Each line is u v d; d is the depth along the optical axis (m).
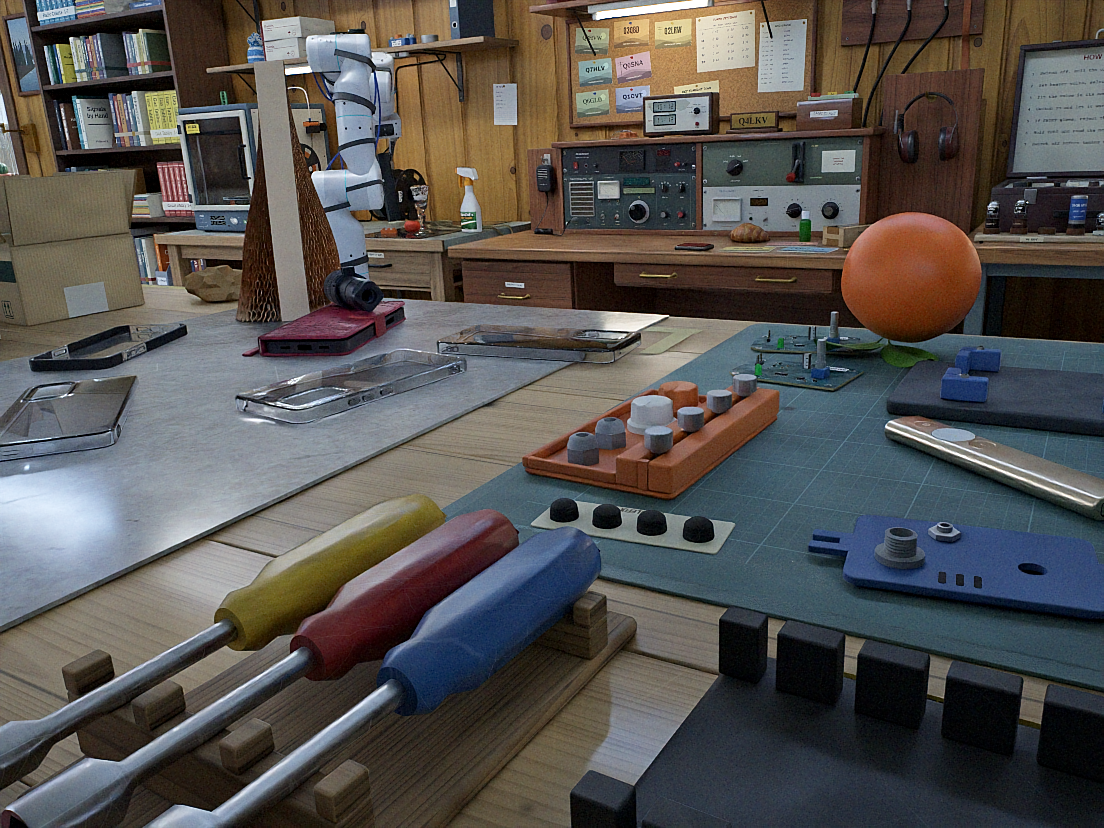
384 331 0.866
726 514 0.428
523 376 0.688
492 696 0.287
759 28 2.914
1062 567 0.351
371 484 0.494
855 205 2.632
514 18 3.351
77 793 0.205
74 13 4.138
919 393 0.568
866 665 0.261
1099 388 0.560
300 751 0.221
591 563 0.312
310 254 0.951
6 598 0.378
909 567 0.355
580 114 3.310
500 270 2.878
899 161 2.674
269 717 0.282
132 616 0.365
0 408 0.670
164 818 0.192
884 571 0.355
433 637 0.258
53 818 0.199
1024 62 2.554
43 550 0.422
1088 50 2.488
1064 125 2.541
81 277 1.057
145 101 4.113
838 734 0.259
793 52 2.881
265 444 0.559
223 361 0.785
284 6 3.877
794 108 2.928
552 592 0.291
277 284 0.944
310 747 0.222
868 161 2.576
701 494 0.453
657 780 0.244
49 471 0.529
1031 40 2.565
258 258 0.947
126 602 0.376
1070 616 0.327
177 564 0.409
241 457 0.537
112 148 4.224
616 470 0.458
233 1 4.013
